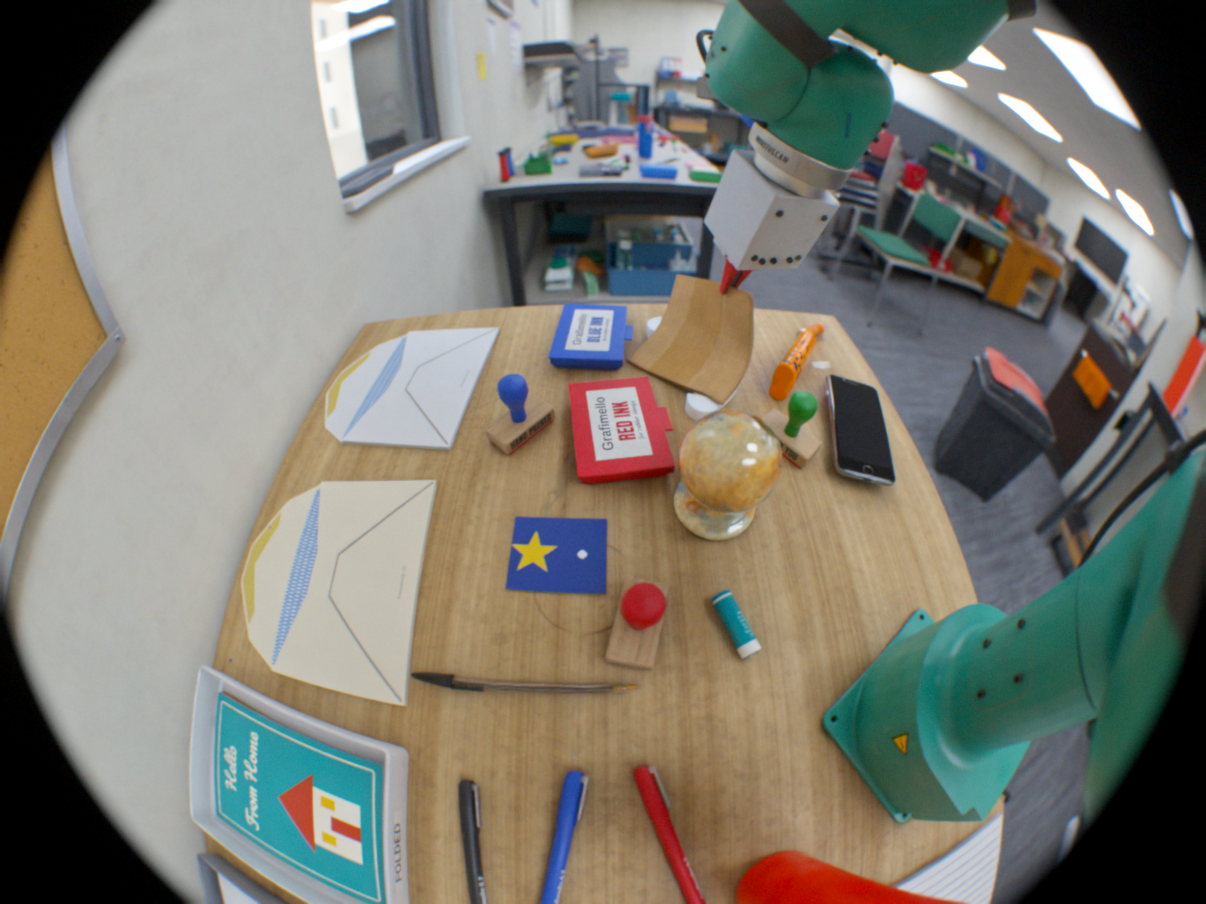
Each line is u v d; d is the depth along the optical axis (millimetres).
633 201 1101
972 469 1093
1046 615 81
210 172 175
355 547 277
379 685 207
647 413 353
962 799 79
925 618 221
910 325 1940
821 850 123
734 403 384
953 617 158
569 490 322
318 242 384
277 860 83
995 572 902
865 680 199
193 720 127
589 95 2424
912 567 257
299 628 225
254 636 215
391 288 601
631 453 324
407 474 332
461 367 420
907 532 279
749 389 398
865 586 253
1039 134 1848
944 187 2029
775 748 184
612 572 275
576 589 266
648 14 3128
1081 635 52
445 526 299
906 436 353
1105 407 754
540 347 446
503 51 974
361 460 342
